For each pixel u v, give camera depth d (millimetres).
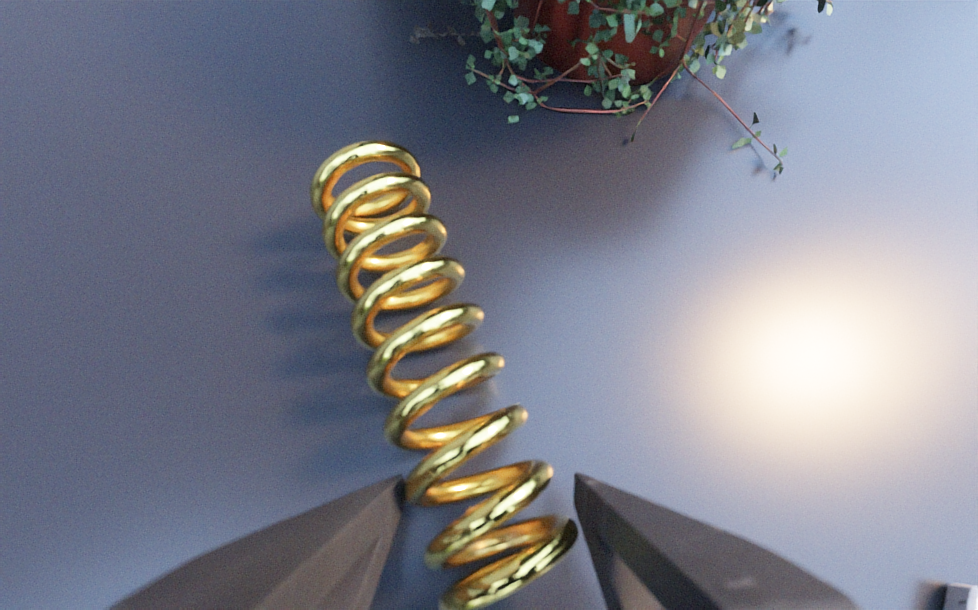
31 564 133
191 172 194
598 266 191
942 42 276
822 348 184
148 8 233
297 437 154
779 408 172
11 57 212
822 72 255
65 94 206
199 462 148
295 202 192
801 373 178
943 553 155
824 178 222
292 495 146
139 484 144
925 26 282
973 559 155
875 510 159
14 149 191
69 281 170
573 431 162
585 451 159
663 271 193
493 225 195
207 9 236
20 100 202
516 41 207
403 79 227
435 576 140
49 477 143
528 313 179
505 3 204
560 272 188
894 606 147
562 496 153
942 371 184
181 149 198
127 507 141
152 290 171
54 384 154
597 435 162
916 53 270
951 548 156
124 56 218
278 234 185
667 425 166
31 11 225
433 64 233
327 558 84
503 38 205
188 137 201
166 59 219
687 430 165
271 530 89
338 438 154
